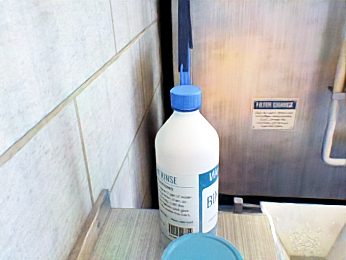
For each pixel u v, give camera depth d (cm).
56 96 34.8
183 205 37.2
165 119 126.4
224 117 112.5
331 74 101.7
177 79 108.6
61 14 35.9
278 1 94.6
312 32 97.1
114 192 57.1
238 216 48.0
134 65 71.6
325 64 100.6
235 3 96.3
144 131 83.7
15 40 27.4
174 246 34.4
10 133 26.8
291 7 94.9
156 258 41.7
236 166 120.5
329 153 113.5
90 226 42.6
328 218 100.3
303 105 107.2
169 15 136.1
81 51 41.6
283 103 107.2
